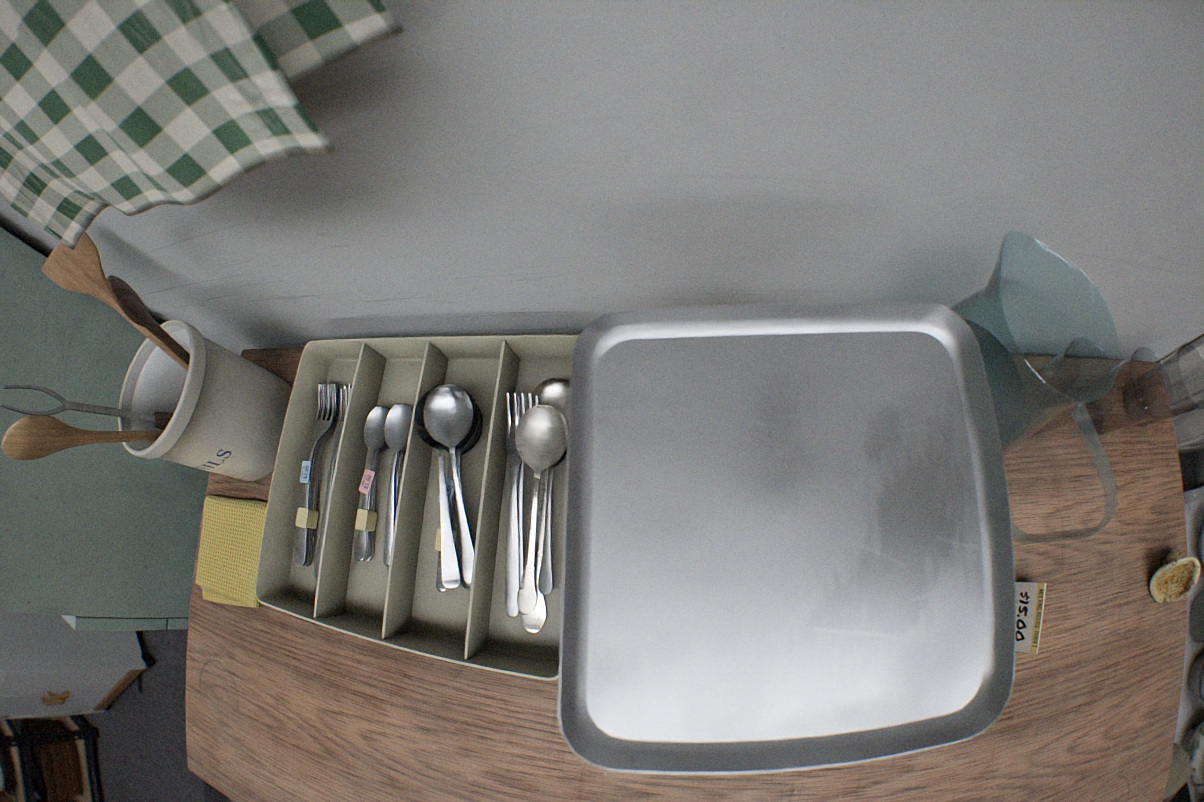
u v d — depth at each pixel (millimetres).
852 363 166
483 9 154
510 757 316
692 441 169
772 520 153
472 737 326
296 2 104
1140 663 200
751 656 138
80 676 859
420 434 385
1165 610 207
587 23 159
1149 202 149
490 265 347
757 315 175
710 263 319
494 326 453
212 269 364
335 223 301
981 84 142
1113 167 144
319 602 349
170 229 299
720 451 165
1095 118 126
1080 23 90
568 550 156
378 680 356
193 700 372
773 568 148
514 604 356
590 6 152
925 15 123
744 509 157
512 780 308
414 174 253
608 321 185
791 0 136
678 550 156
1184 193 126
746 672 137
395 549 353
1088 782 175
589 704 142
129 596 393
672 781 288
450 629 361
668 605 150
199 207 275
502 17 158
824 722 124
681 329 184
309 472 414
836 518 149
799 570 145
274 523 388
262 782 328
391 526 382
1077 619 246
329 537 371
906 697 120
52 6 55
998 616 119
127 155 124
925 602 131
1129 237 183
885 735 116
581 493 168
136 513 425
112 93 92
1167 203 141
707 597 149
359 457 420
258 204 277
